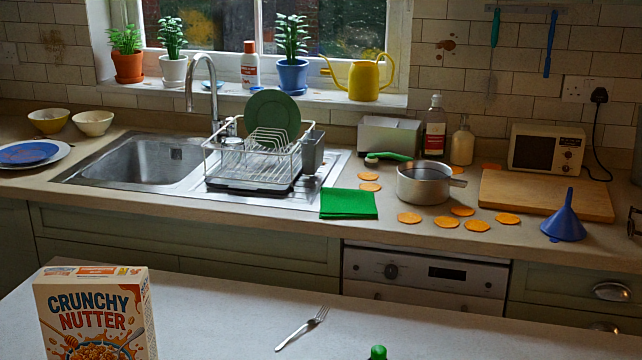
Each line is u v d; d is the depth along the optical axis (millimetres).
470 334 1530
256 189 1844
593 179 1962
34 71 2473
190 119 2364
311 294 1686
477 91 2088
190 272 1907
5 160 2035
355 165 2065
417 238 1633
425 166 1897
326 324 1564
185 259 1892
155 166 2296
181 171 2278
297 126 2060
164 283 1732
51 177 1961
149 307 1249
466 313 1610
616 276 1585
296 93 2270
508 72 2041
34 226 1986
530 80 2034
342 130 2234
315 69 2375
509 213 1743
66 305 1195
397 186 1833
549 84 2025
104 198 1828
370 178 1958
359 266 1750
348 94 2250
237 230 1807
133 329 1217
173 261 1906
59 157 2068
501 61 2033
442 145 2095
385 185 1916
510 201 1763
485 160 2111
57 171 2006
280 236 1780
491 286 1676
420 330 1544
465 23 2014
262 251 1824
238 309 1621
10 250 2061
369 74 2178
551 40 1951
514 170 2024
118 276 1199
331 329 1546
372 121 2170
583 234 1609
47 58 2435
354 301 1657
